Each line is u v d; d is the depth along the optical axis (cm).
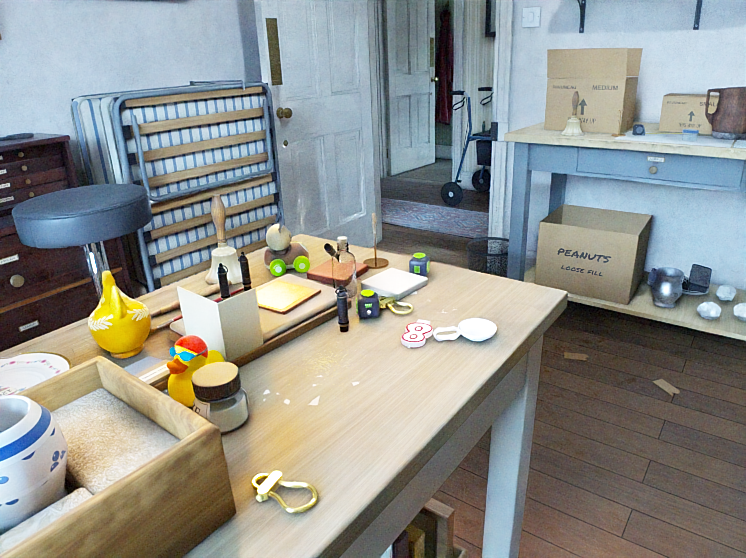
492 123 269.5
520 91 257.7
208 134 204.9
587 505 141.5
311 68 268.2
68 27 189.8
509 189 278.7
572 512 139.6
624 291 212.2
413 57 535.3
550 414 179.1
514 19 247.6
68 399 51.0
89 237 129.4
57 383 49.8
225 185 214.6
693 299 215.3
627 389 189.9
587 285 220.6
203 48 237.2
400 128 545.0
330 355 71.4
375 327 78.2
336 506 46.9
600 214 239.8
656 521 134.7
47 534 32.6
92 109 188.1
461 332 73.0
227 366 58.1
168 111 189.2
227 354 67.3
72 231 127.4
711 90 178.2
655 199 236.2
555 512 140.0
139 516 38.0
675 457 156.2
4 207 162.6
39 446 37.2
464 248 337.5
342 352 72.0
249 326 69.1
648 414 176.0
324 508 46.7
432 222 390.9
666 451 158.9
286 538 43.8
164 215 196.9
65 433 46.4
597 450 161.4
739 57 199.0
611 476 150.9
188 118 194.6
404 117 546.3
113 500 36.0
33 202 137.6
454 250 334.8
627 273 209.1
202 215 208.7
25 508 37.2
